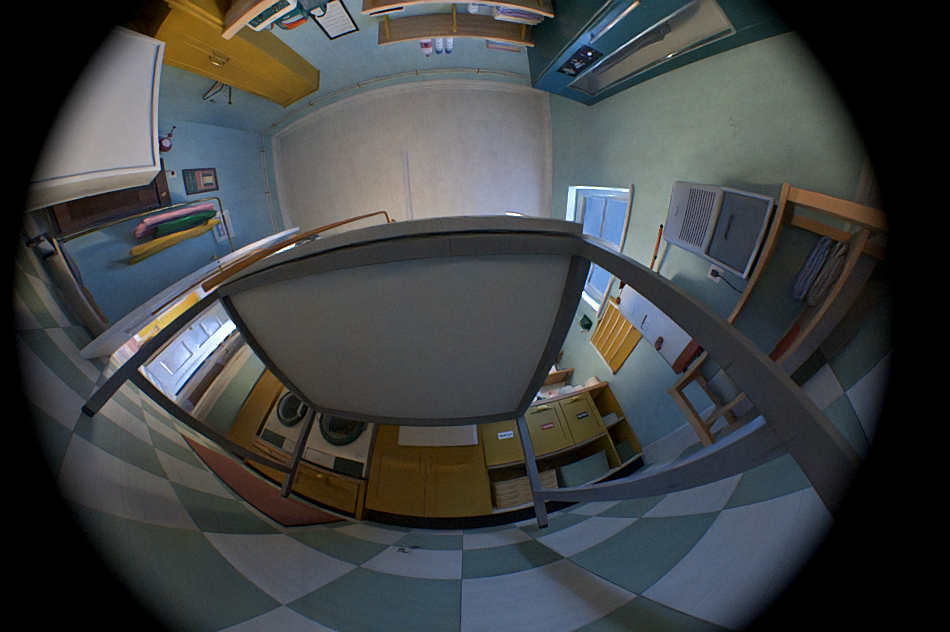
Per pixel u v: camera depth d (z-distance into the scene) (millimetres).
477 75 975
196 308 255
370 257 377
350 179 1817
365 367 668
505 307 523
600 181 1068
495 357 649
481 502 632
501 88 1159
